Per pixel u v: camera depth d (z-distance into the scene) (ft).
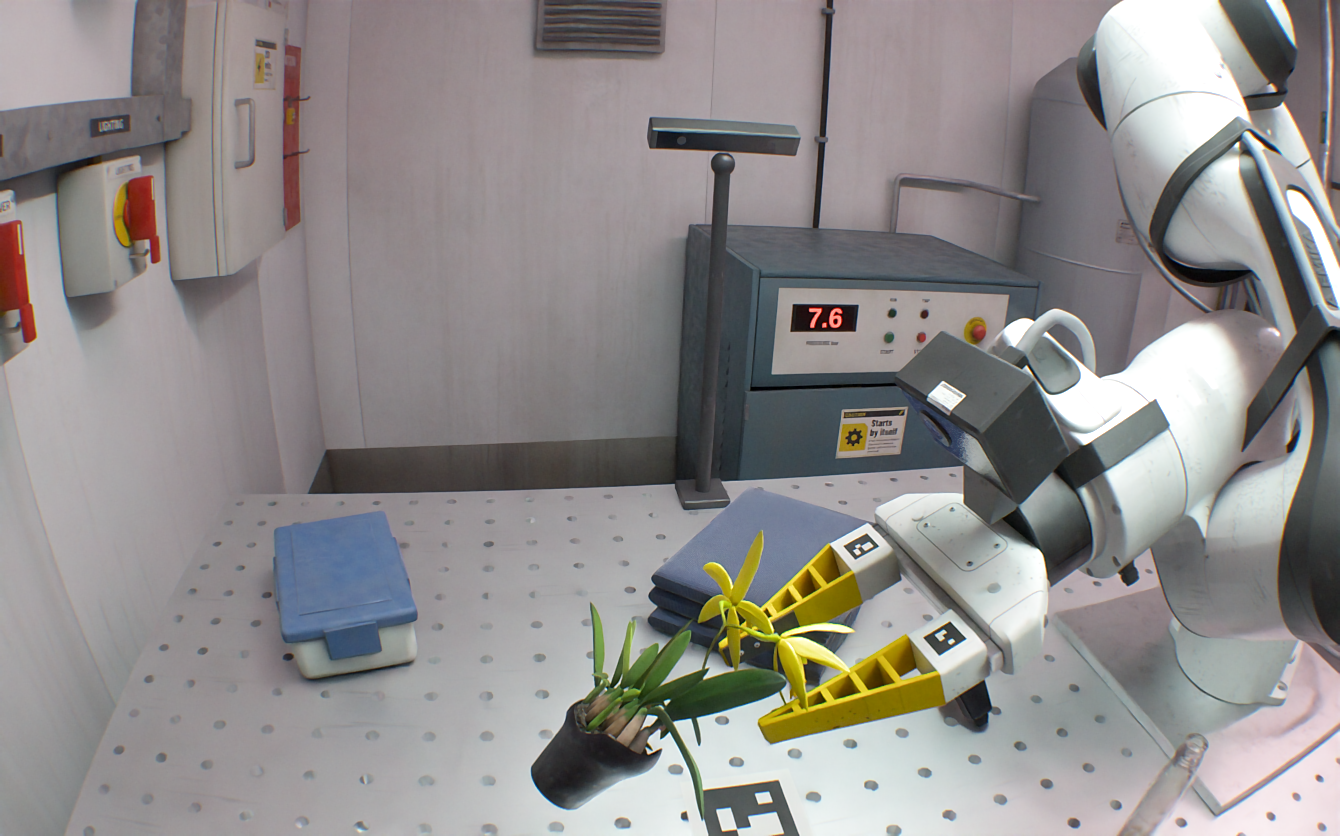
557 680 2.158
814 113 8.013
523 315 8.184
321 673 1.998
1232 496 0.998
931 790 1.769
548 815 1.676
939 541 1.096
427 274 7.780
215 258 3.944
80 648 2.511
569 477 9.003
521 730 1.950
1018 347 1.013
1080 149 7.139
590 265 8.143
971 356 0.970
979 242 9.033
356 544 2.331
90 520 2.808
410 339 7.994
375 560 2.260
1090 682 2.128
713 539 2.528
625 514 3.096
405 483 8.579
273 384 6.222
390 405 8.210
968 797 1.733
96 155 2.463
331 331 7.749
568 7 6.903
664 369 8.770
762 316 6.152
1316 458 0.780
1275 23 1.149
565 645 2.314
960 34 7.958
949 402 0.938
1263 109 1.409
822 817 1.702
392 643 2.082
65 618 2.424
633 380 8.738
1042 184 7.685
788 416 6.474
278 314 6.384
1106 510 0.999
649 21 7.114
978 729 1.978
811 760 1.895
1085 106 6.942
